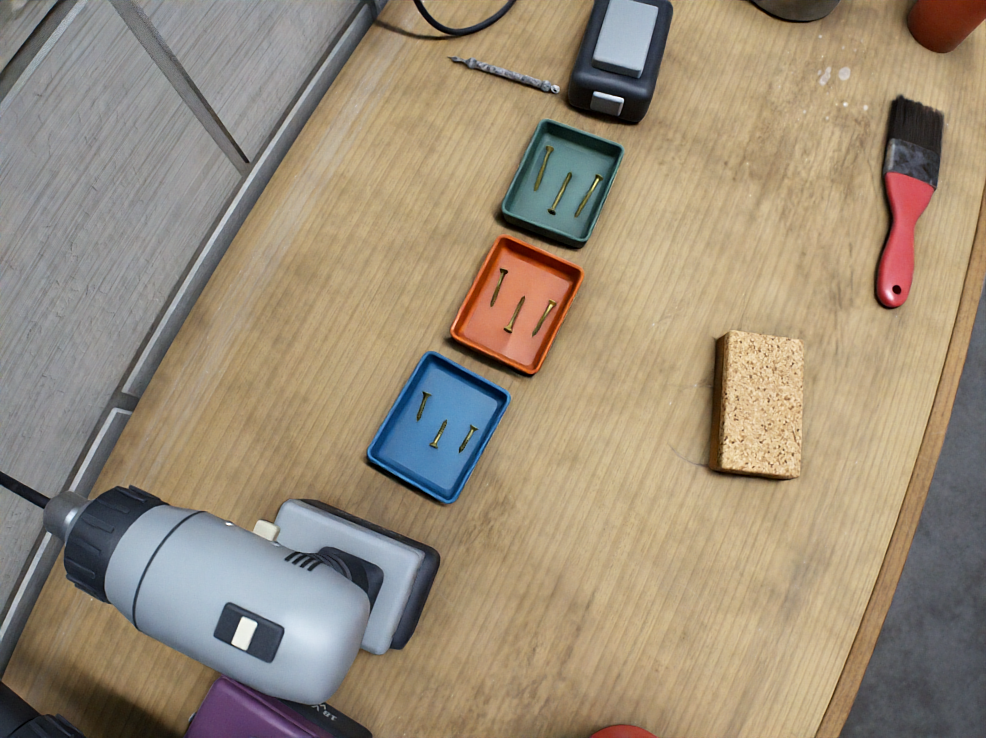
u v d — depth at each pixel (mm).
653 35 494
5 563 409
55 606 449
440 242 504
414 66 543
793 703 419
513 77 530
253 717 365
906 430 458
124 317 434
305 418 476
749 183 508
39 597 451
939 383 467
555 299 486
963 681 1196
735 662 427
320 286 499
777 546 444
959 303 481
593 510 454
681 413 467
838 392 467
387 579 382
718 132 519
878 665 1216
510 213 484
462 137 525
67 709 432
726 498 453
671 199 506
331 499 462
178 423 478
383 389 479
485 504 457
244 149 480
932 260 488
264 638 227
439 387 474
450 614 441
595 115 526
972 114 519
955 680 1198
